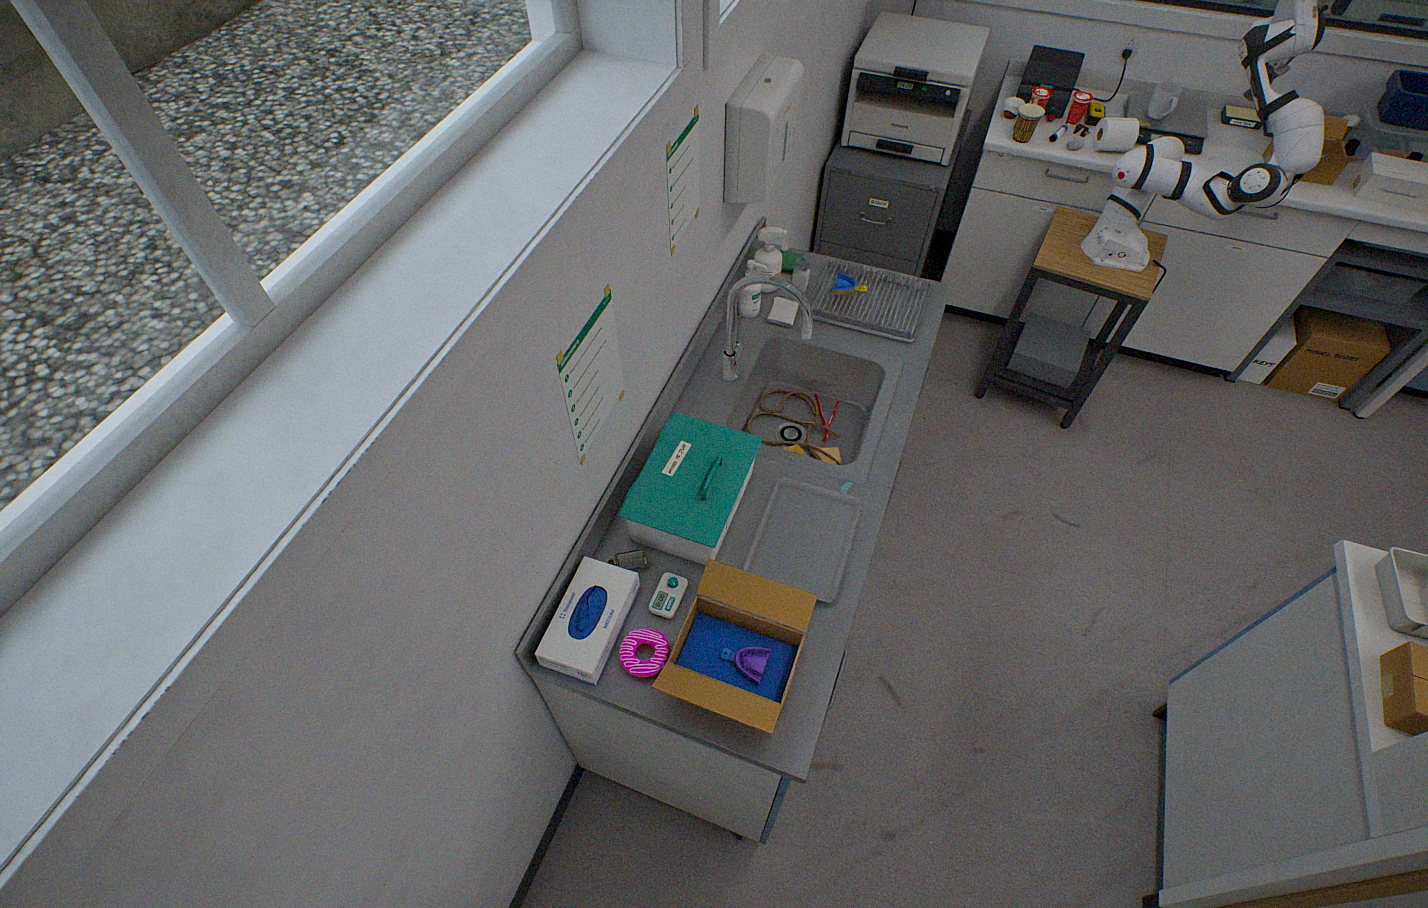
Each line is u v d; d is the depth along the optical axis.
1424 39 2.475
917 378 1.970
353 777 1.040
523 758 1.701
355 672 0.969
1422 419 3.020
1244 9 2.588
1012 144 2.671
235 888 0.870
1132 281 2.493
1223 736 1.900
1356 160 2.388
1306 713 1.619
